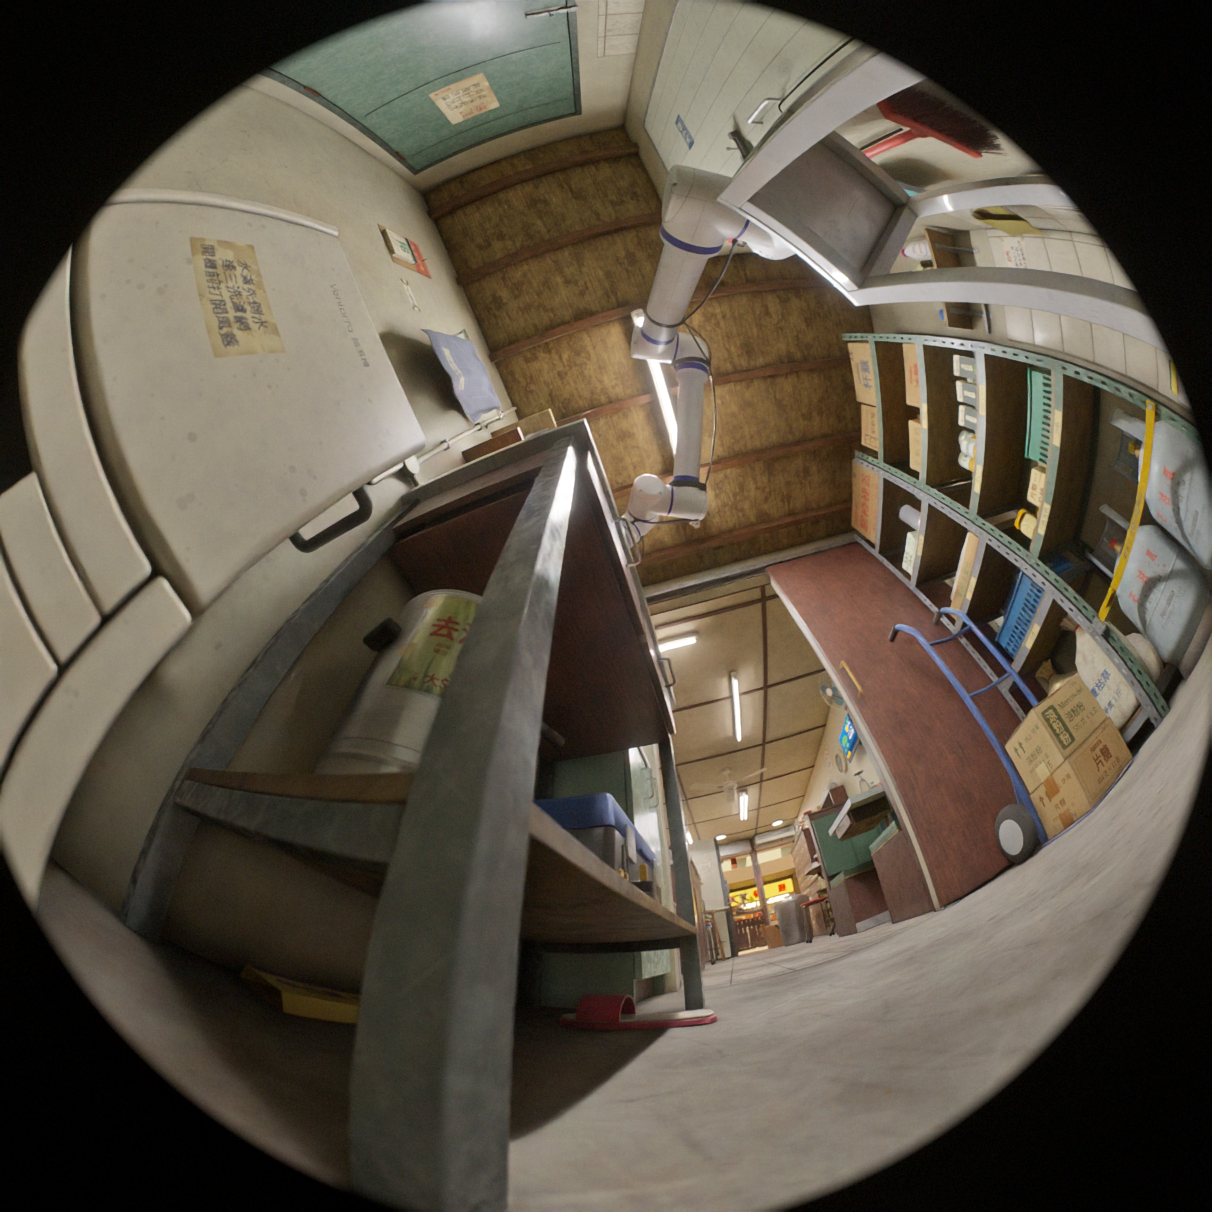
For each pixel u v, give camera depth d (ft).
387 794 0.397
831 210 1.009
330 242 0.634
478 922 0.262
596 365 5.467
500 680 0.499
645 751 4.955
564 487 1.312
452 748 0.424
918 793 2.816
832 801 11.874
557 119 2.121
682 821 2.462
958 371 2.426
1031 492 1.987
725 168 1.777
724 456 6.379
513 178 3.133
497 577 0.772
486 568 2.063
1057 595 1.806
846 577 5.913
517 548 0.864
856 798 4.904
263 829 0.388
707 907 13.402
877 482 5.183
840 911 5.174
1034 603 2.243
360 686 1.140
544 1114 0.234
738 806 18.354
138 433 0.237
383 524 2.013
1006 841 1.554
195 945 0.358
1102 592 1.491
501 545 1.976
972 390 2.370
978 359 1.918
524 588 0.689
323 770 0.831
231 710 0.827
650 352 3.432
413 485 2.517
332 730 1.374
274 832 0.379
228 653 0.963
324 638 1.476
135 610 0.252
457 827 0.330
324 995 0.539
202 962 0.317
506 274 4.435
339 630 1.583
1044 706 1.548
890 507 5.268
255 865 0.760
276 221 0.385
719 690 12.115
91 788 0.285
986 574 3.286
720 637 10.679
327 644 1.486
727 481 6.675
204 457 0.380
